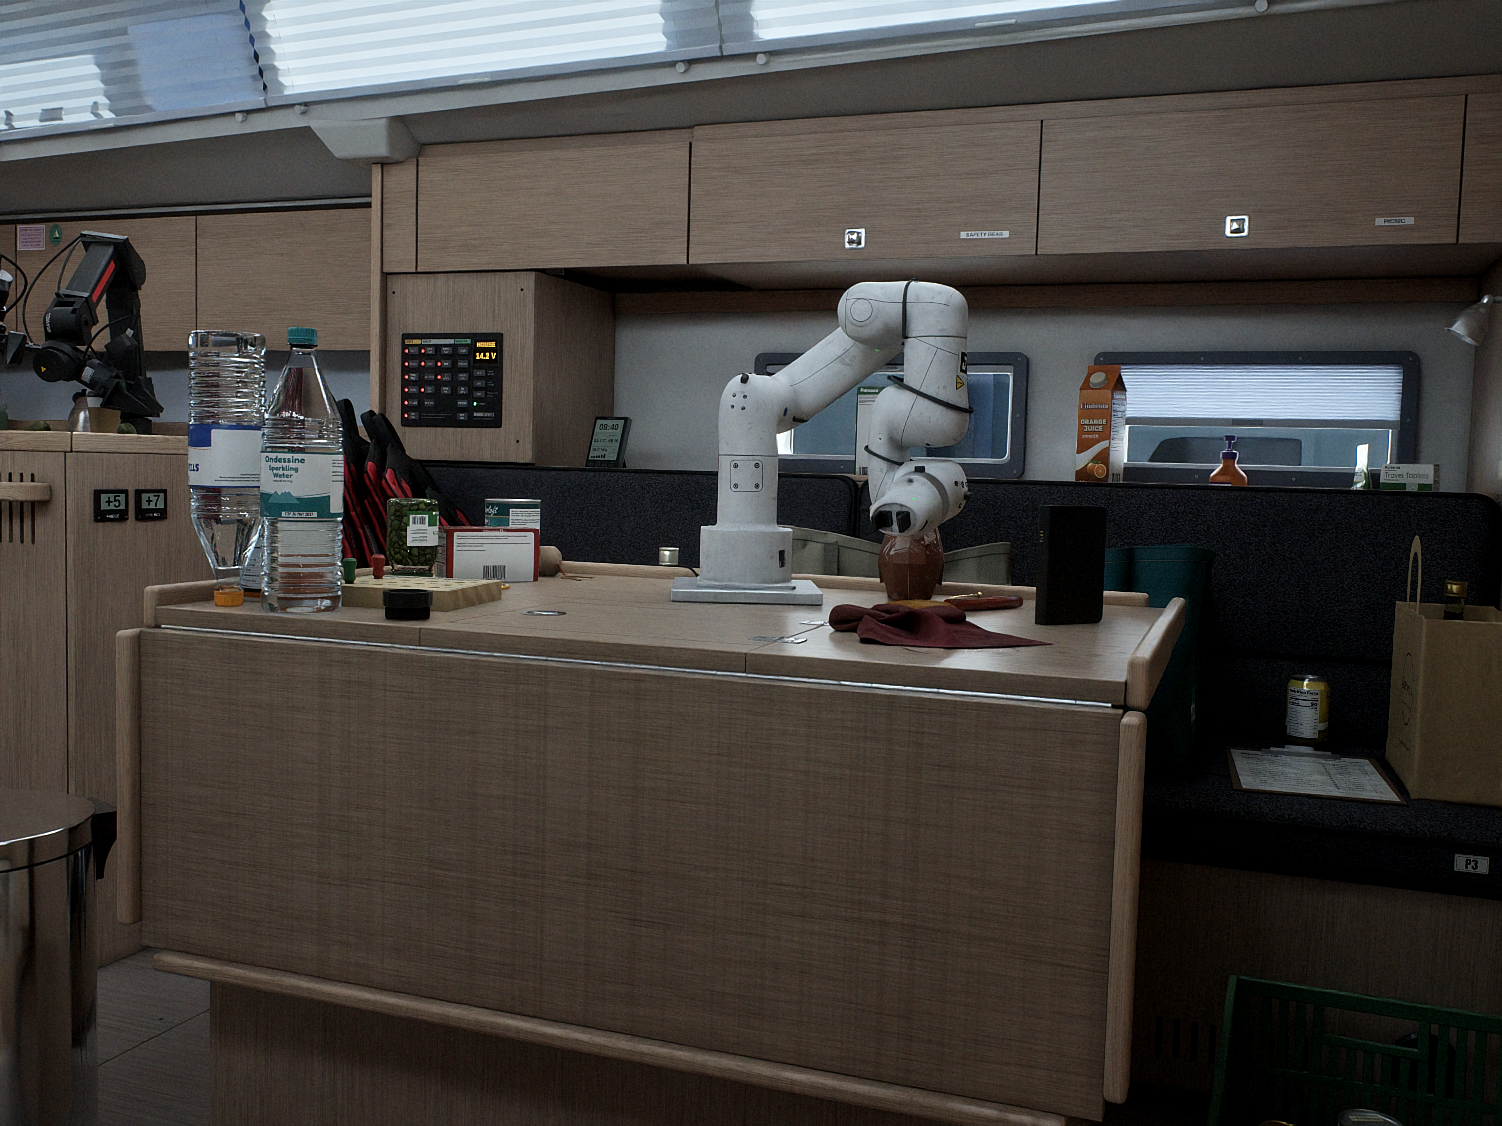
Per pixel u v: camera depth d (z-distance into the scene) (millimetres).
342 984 1445
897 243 2612
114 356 2645
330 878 1448
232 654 1476
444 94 2783
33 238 3637
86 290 2658
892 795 1230
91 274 2691
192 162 3232
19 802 1731
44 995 1603
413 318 3012
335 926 1449
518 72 2675
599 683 1325
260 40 2871
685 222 2759
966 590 1947
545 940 1362
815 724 1251
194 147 3153
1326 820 1847
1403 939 1826
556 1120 1442
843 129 2648
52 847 1603
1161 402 2847
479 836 1382
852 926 1250
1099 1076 1180
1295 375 2749
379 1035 1514
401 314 3022
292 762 1456
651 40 2563
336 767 1437
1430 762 1924
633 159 2791
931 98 2555
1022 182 2525
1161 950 1935
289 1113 1563
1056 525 1586
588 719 1331
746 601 1748
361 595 1583
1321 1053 1869
